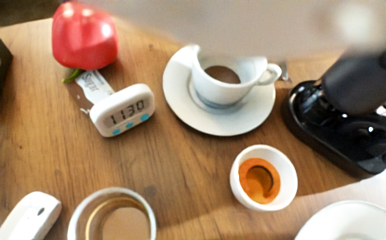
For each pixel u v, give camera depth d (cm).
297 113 27.5
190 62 30.9
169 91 27.9
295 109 27.7
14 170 23.2
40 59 29.9
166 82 28.3
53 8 136.0
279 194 22.5
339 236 23.1
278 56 5.7
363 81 19.0
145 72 30.7
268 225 23.8
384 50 16.3
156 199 23.8
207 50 6.5
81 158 24.7
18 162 23.6
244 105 29.3
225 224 23.4
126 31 33.6
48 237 20.9
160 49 32.8
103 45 25.4
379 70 17.4
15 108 26.3
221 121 27.4
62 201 22.5
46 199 18.4
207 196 24.5
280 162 23.0
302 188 25.9
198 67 23.5
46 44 31.1
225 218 23.7
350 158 25.6
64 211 22.1
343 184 26.7
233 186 21.4
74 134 25.8
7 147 24.2
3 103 26.4
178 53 30.6
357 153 26.0
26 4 135.9
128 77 30.0
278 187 22.9
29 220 17.1
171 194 24.1
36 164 23.8
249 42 5.3
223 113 28.7
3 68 27.4
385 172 28.0
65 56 24.7
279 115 30.0
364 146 26.3
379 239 23.1
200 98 29.3
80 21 23.7
